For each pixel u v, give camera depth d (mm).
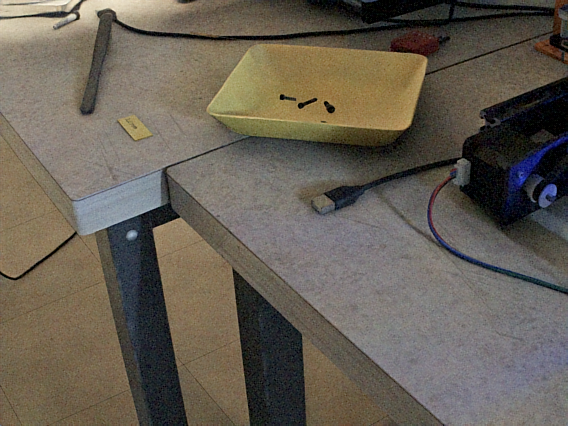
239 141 654
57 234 1865
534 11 844
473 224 549
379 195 581
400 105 671
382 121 660
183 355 1538
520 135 548
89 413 1427
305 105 681
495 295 491
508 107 589
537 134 639
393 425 1377
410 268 516
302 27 825
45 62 796
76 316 1637
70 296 1688
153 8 892
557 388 427
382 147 632
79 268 1761
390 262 521
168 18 865
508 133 550
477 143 541
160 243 1819
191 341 1568
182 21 856
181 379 1488
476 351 454
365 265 520
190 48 798
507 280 501
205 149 643
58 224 1896
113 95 727
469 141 545
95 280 1726
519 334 463
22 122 697
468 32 801
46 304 1670
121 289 696
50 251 1814
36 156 649
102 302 1669
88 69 775
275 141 647
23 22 890
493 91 699
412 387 436
